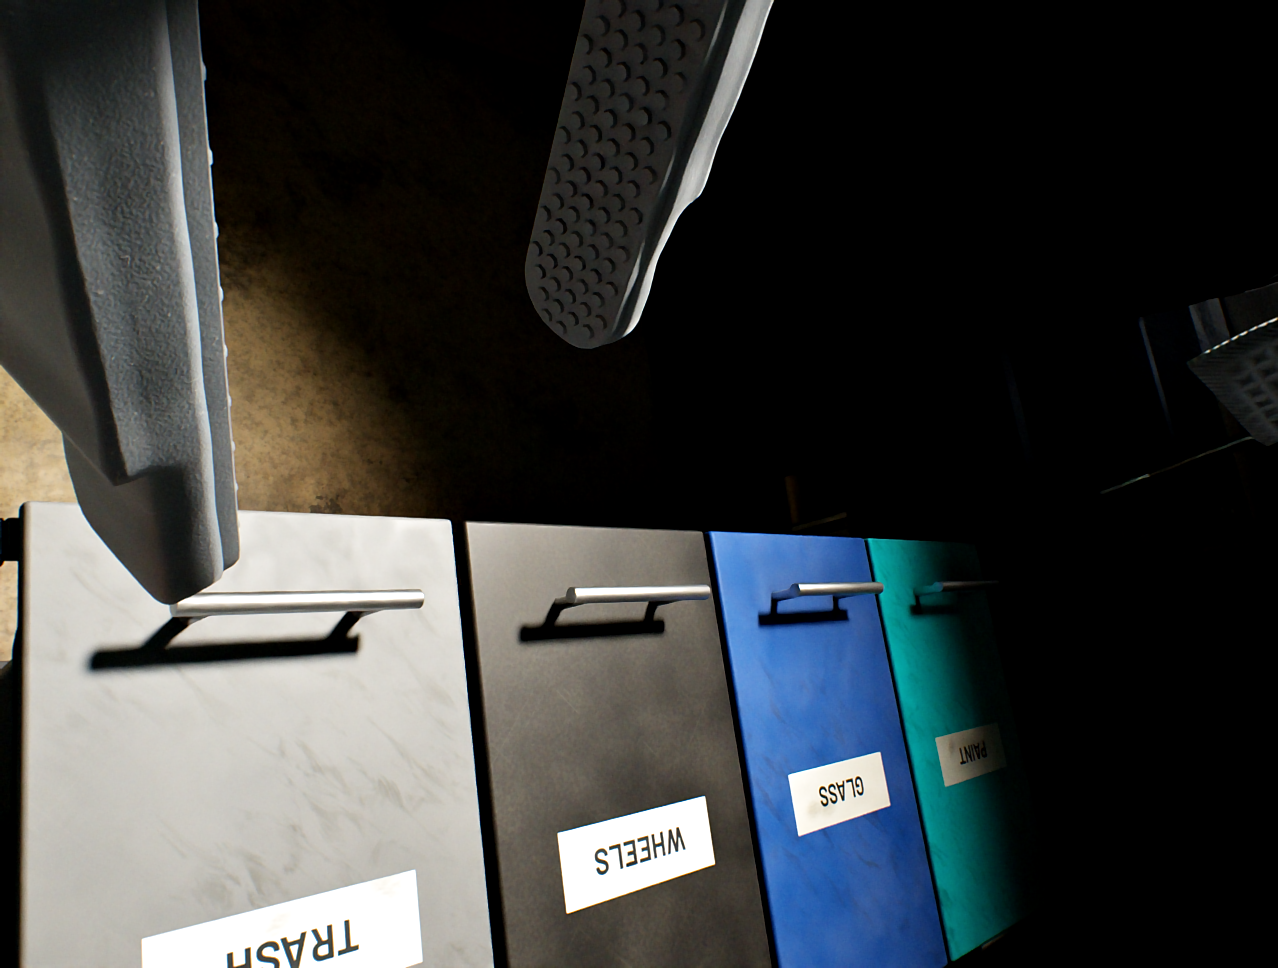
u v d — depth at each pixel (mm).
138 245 85
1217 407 5399
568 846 641
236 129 1428
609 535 746
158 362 97
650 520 1840
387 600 546
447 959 560
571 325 189
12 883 468
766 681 834
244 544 541
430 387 1554
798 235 2535
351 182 1551
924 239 3116
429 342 1577
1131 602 1119
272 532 554
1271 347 218
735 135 2443
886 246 2899
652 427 1917
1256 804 1251
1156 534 4021
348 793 545
